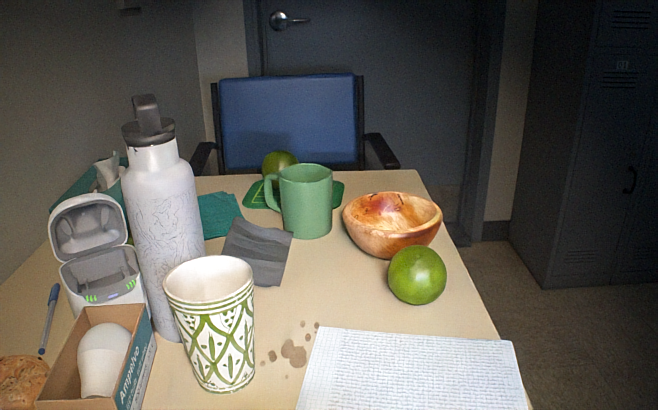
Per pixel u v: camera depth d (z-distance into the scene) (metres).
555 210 1.667
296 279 0.621
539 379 1.375
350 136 1.482
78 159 0.888
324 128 1.468
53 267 0.657
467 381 0.447
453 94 2.023
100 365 0.413
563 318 1.630
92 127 0.948
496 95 1.858
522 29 1.753
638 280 1.785
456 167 2.174
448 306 0.558
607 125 1.490
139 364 0.436
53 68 0.795
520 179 1.982
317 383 0.453
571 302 1.711
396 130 2.094
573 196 1.605
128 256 0.538
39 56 0.751
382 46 1.933
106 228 0.558
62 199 0.696
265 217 0.789
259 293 0.594
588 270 1.746
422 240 0.608
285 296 0.587
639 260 1.731
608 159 1.544
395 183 0.905
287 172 0.731
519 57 1.802
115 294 0.489
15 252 0.683
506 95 1.870
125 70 1.117
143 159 0.425
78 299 0.477
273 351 0.496
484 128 1.919
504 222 2.124
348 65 1.967
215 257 0.450
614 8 1.325
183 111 1.612
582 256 1.715
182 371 0.471
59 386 0.396
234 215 0.789
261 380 0.459
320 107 1.446
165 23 1.415
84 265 0.532
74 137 0.873
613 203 1.619
